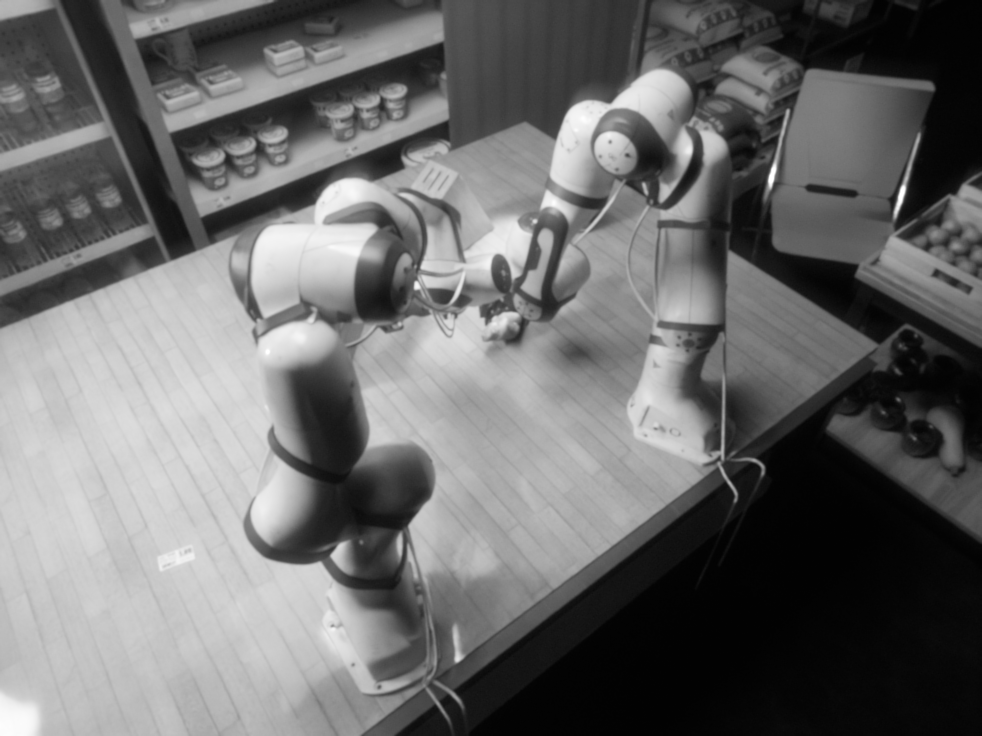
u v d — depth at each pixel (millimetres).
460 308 1228
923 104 2582
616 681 1976
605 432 1476
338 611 1132
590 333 1673
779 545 2255
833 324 1689
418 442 1461
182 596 1238
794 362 1607
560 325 1691
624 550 1297
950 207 2013
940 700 1937
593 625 1842
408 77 2836
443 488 1385
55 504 1365
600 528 1324
